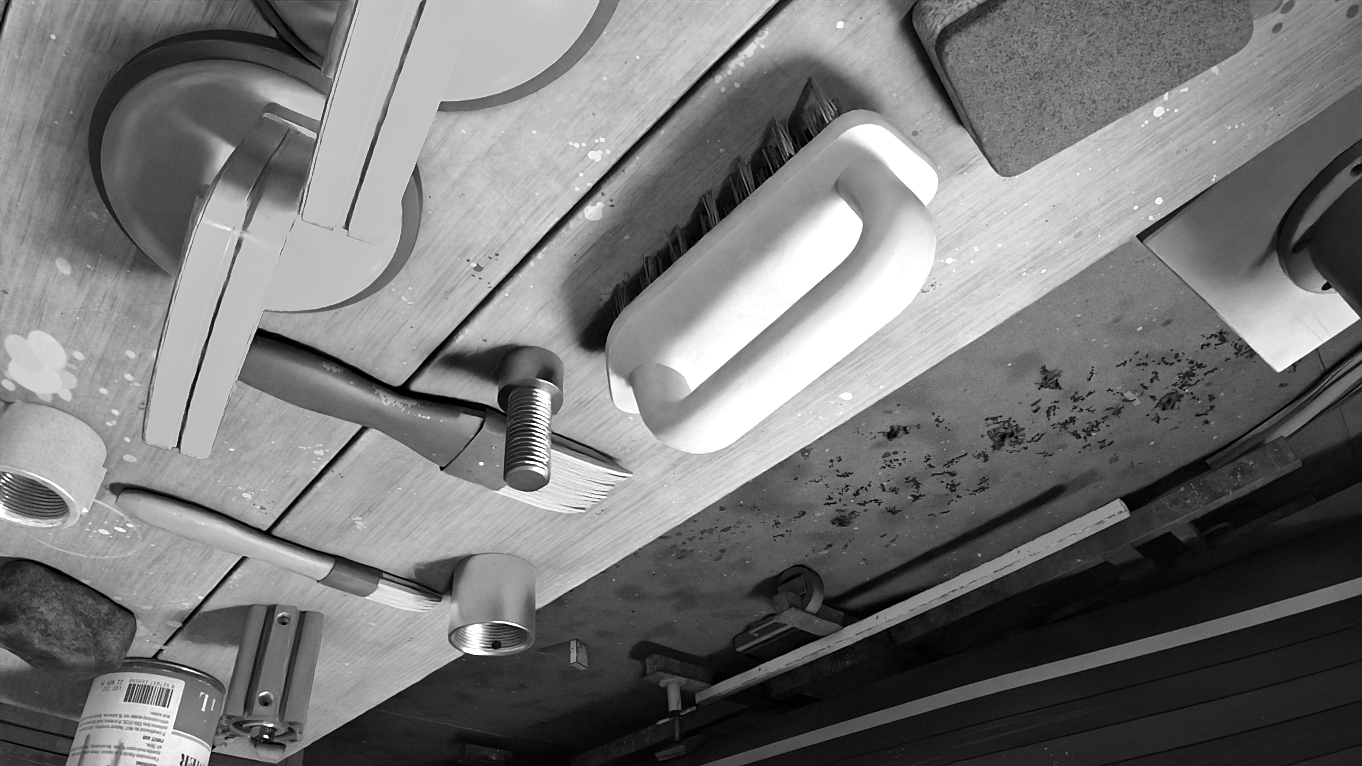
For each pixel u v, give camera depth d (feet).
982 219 1.028
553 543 1.589
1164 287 4.931
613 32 0.803
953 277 1.106
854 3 0.794
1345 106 1.136
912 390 5.557
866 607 8.376
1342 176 1.208
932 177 0.833
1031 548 6.256
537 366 1.124
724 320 0.975
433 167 0.910
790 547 7.189
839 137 0.790
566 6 0.711
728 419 0.876
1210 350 5.472
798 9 0.796
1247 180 1.248
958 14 0.734
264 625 1.700
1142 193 1.008
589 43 0.782
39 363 1.094
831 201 0.847
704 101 0.871
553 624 8.086
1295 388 5.939
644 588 7.597
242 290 0.637
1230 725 4.483
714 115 0.885
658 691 9.870
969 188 0.987
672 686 7.967
